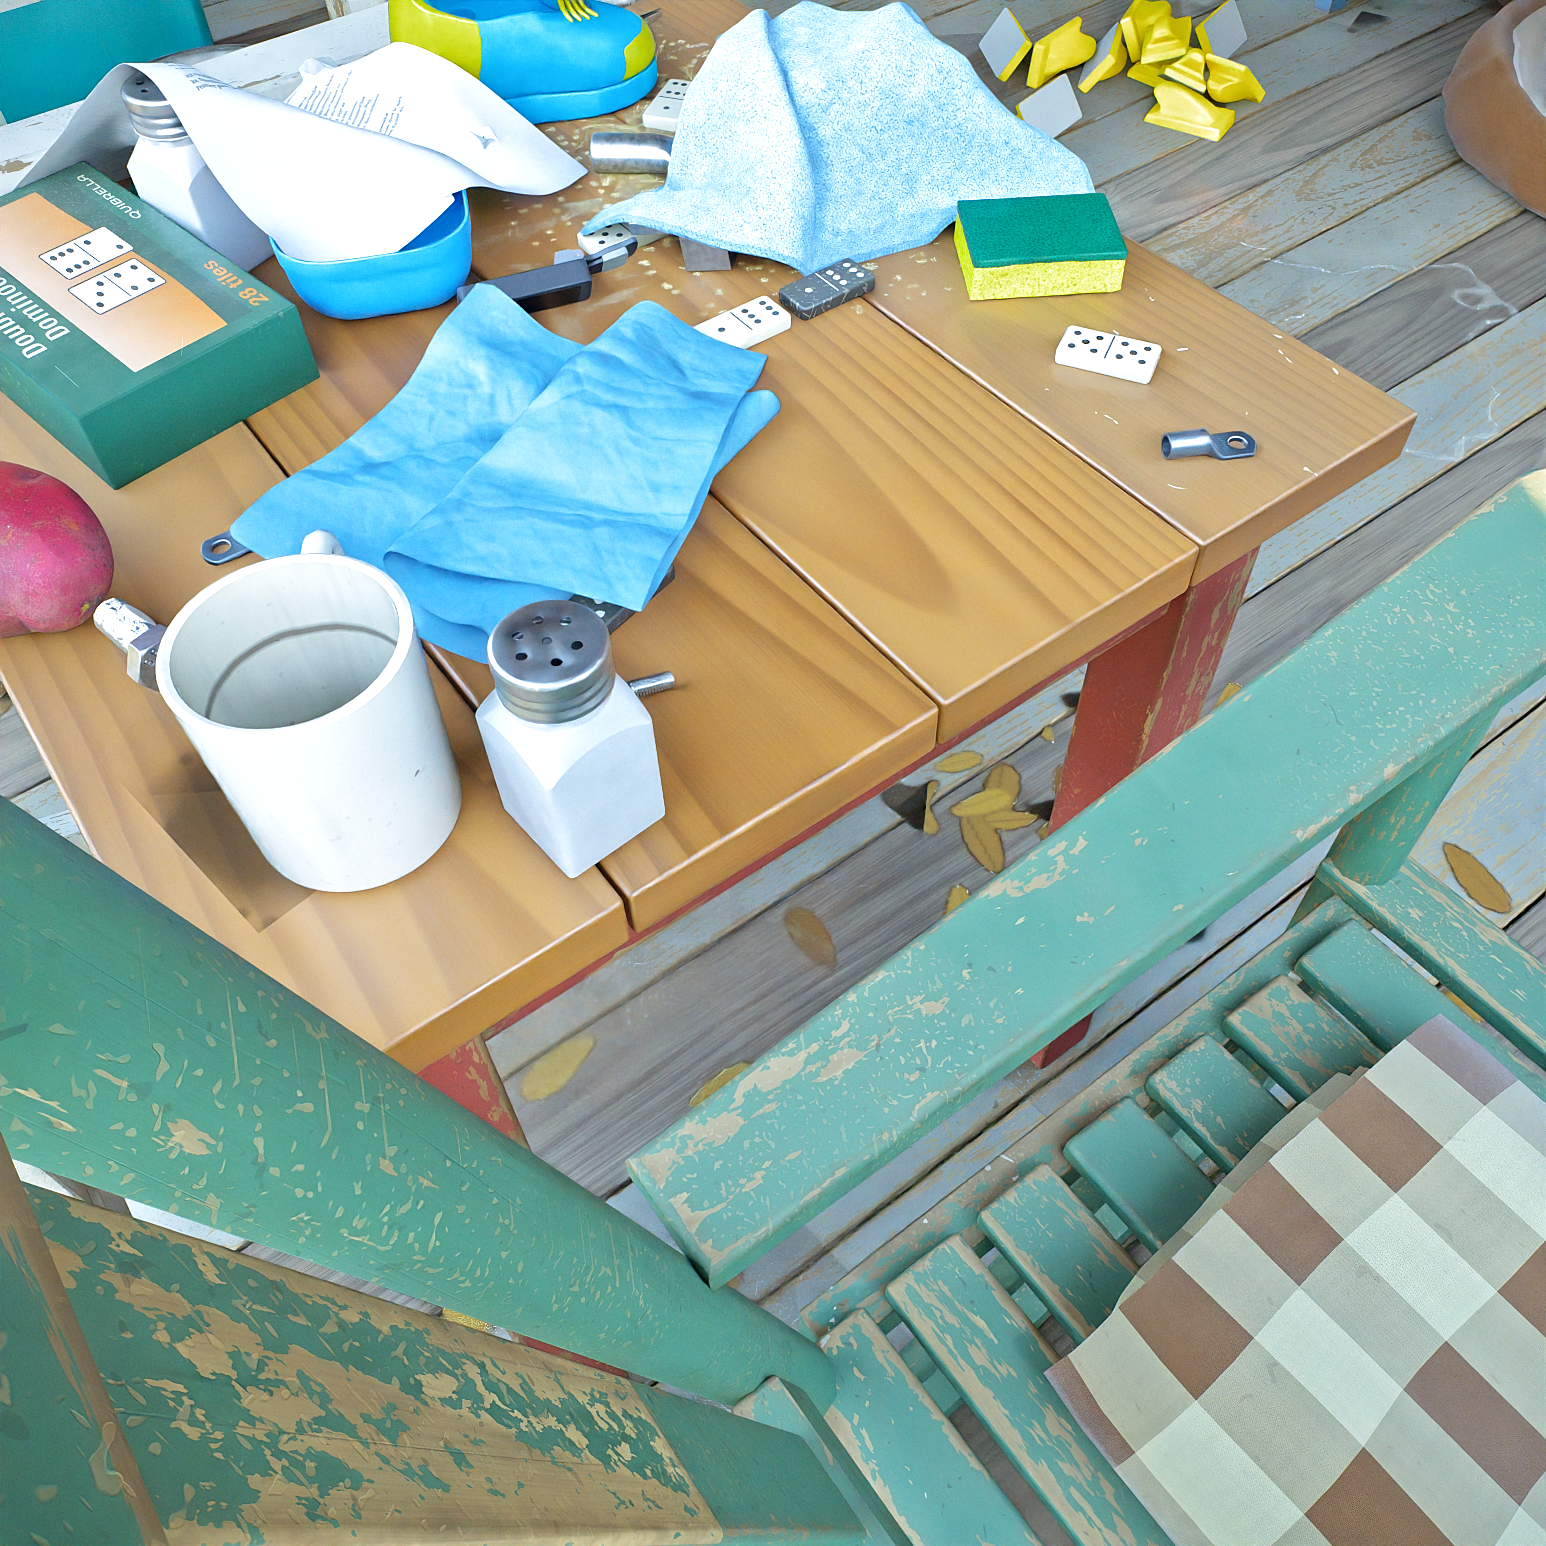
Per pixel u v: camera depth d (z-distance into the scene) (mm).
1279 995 738
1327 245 1921
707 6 916
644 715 464
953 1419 1009
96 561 551
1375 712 542
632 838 506
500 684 432
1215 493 614
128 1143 176
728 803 515
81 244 681
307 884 489
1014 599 576
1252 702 546
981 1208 687
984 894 494
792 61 698
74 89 1866
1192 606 719
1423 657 559
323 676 505
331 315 690
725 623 571
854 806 653
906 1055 456
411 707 448
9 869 149
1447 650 561
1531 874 1285
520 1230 279
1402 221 1954
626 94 825
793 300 697
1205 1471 553
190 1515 118
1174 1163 683
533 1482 201
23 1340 105
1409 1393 561
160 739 539
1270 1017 730
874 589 582
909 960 478
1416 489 1616
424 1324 207
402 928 484
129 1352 128
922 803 1349
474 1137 264
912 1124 443
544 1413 230
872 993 471
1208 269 1892
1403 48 2264
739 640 565
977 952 480
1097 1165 683
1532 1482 543
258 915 489
